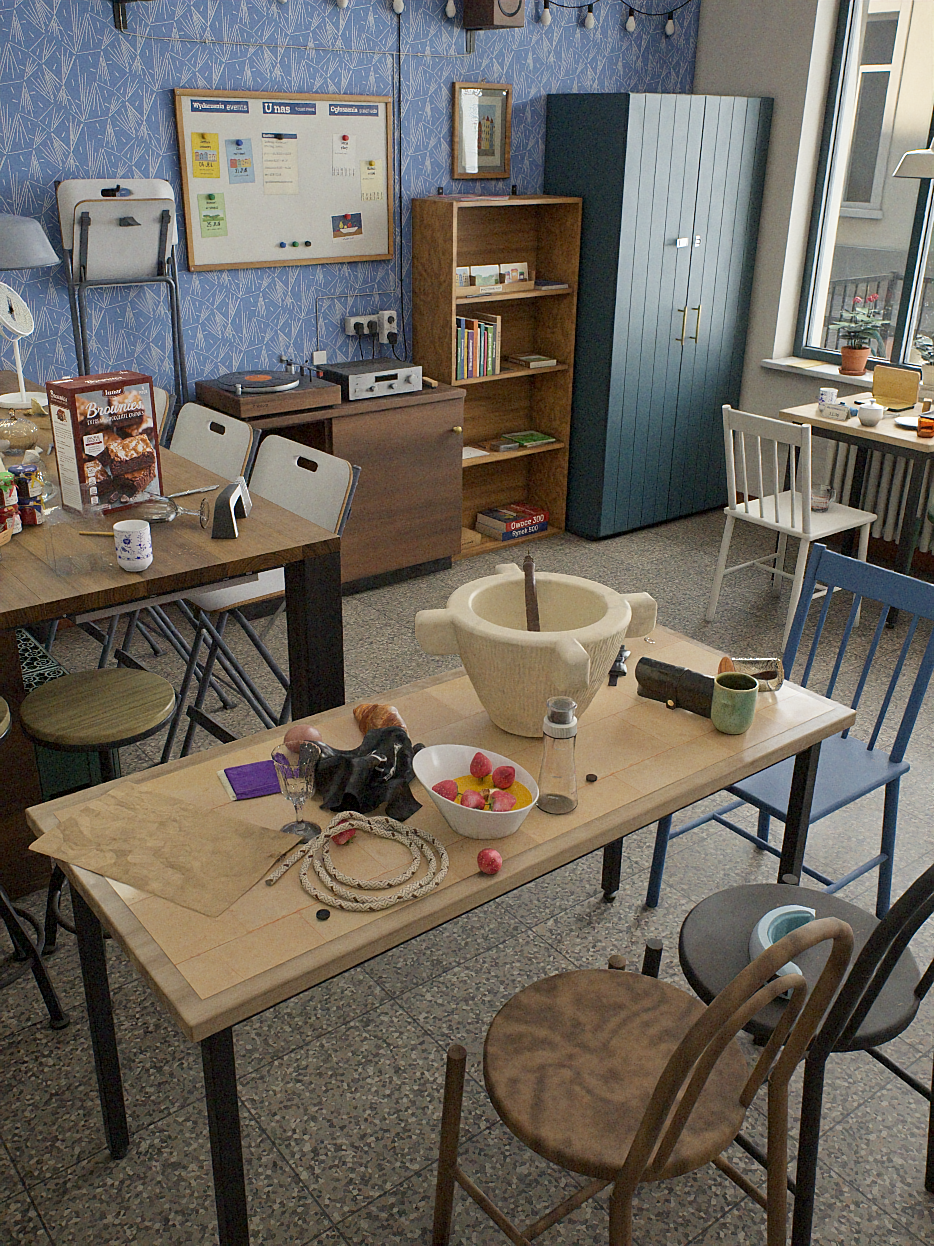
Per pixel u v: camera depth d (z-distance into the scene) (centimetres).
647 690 221.4
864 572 266.2
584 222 489.6
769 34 502.0
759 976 136.3
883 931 160.3
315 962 152.0
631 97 455.0
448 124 464.6
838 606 464.6
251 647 419.9
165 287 414.0
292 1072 232.6
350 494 277.0
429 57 449.6
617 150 465.8
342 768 186.4
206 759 199.8
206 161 407.0
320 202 439.4
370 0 427.0
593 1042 180.2
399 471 454.7
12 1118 221.4
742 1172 212.3
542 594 217.0
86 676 249.0
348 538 449.9
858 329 508.4
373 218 455.8
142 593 214.5
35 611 202.7
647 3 507.1
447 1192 191.1
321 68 423.7
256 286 435.7
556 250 500.8
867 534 430.1
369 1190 207.4
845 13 487.8
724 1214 204.1
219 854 173.7
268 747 203.8
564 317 506.7
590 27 487.2
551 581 215.7
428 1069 233.8
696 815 321.5
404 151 456.1
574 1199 183.3
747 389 555.5
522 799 181.1
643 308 497.4
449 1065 179.8
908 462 490.8
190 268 415.3
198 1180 208.9
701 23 528.1
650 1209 204.7
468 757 187.9
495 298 474.1
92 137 382.4
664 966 263.5
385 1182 209.0
